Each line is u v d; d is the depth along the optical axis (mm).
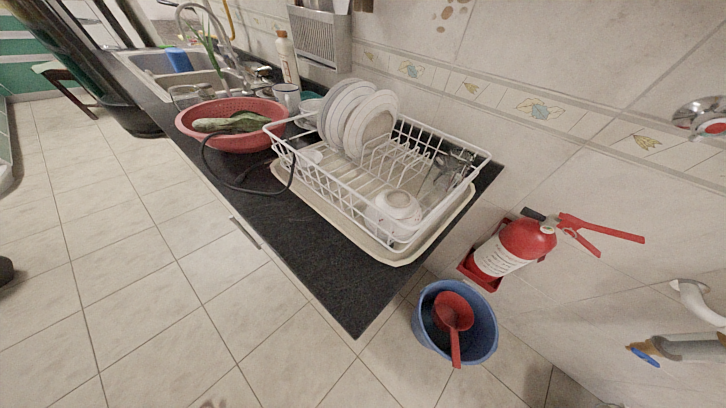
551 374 848
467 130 534
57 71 1495
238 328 851
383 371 800
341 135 477
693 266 397
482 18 391
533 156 469
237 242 1121
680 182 347
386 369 805
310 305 938
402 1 461
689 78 286
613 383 709
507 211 593
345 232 377
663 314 481
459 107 513
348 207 411
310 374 773
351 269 347
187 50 1150
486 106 473
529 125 440
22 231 1047
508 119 459
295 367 783
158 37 1996
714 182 324
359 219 422
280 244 366
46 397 670
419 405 743
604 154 389
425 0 433
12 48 1689
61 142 1553
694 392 540
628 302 518
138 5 1817
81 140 1592
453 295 836
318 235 387
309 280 327
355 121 401
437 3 422
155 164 1486
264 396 721
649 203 387
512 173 522
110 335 795
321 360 805
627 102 334
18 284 883
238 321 868
